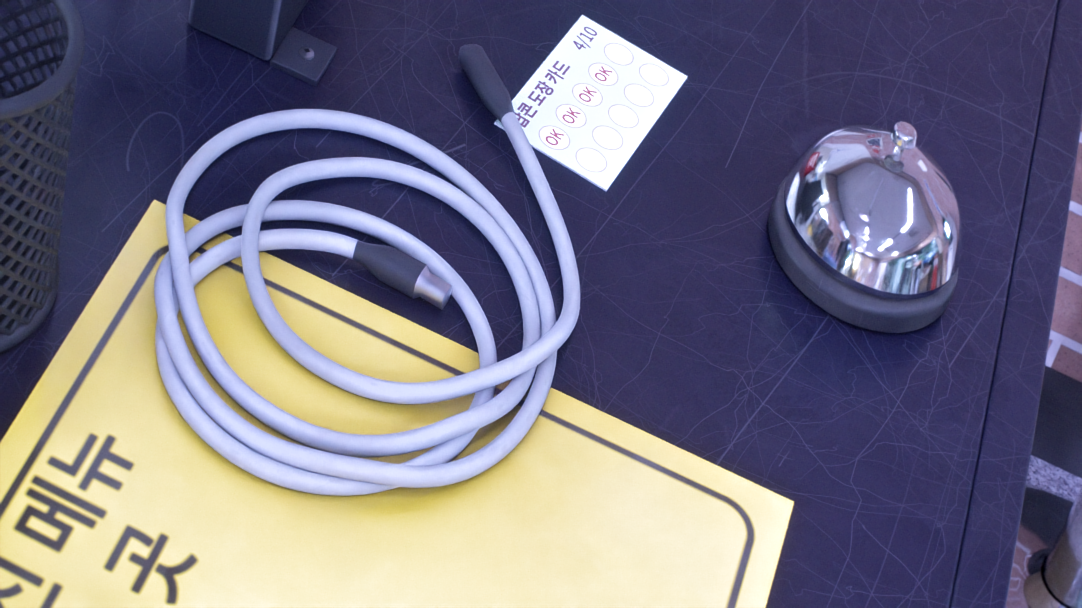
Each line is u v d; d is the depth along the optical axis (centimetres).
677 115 97.8
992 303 94.8
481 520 79.2
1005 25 109.6
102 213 84.6
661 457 83.6
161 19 93.2
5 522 73.6
